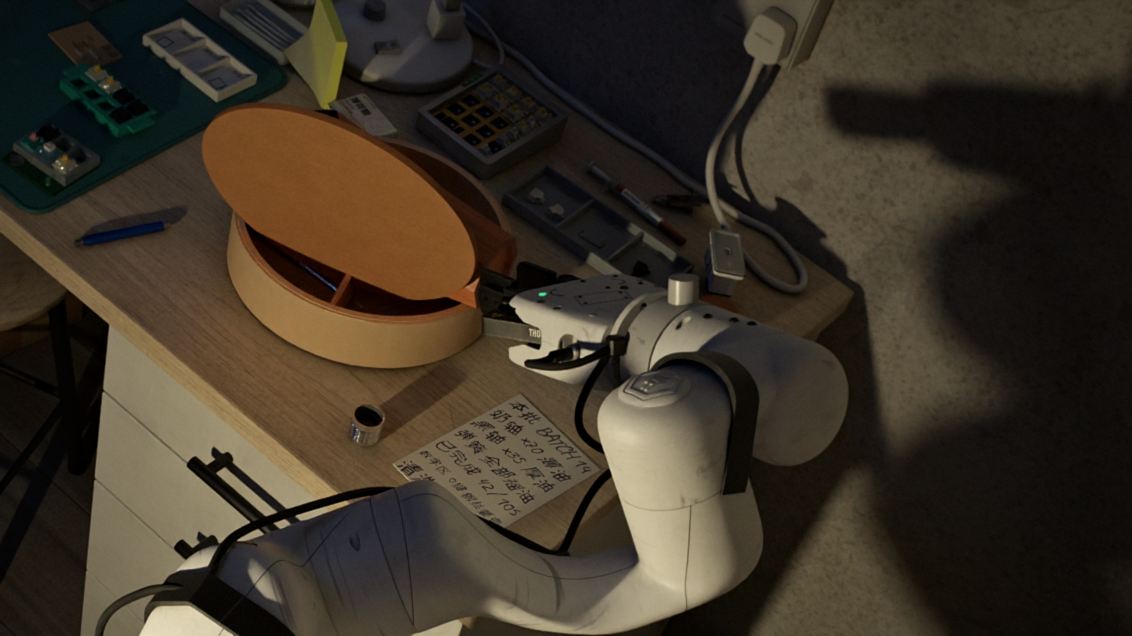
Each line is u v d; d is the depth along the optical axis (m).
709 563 1.010
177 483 1.529
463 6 1.734
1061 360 1.488
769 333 1.022
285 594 0.949
